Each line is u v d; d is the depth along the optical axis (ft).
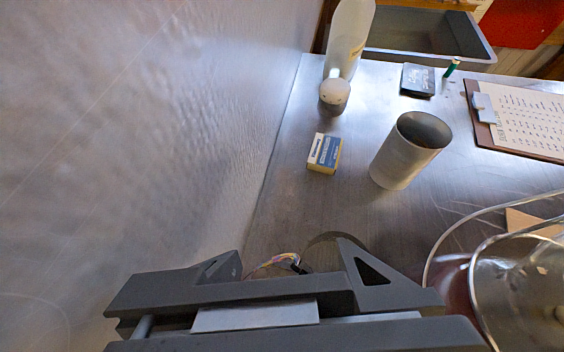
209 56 0.439
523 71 4.569
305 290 0.229
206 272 0.320
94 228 0.257
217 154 0.564
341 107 1.465
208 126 0.488
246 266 1.002
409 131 1.142
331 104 1.440
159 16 0.295
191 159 0.443
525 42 4.016
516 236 0.577
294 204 1.170
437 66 2.269
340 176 1.266
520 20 3.782
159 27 0.298
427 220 1.118
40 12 0.175
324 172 1.268
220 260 0.371
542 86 1.714
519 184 1.231
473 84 1.710
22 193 0.185
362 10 1.331
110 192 0.270
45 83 0.187
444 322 0.181
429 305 0.272
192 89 0.402
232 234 0.837
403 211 1.146
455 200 1.179
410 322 0.185
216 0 0.427
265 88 0.926
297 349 0.182
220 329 0.216
